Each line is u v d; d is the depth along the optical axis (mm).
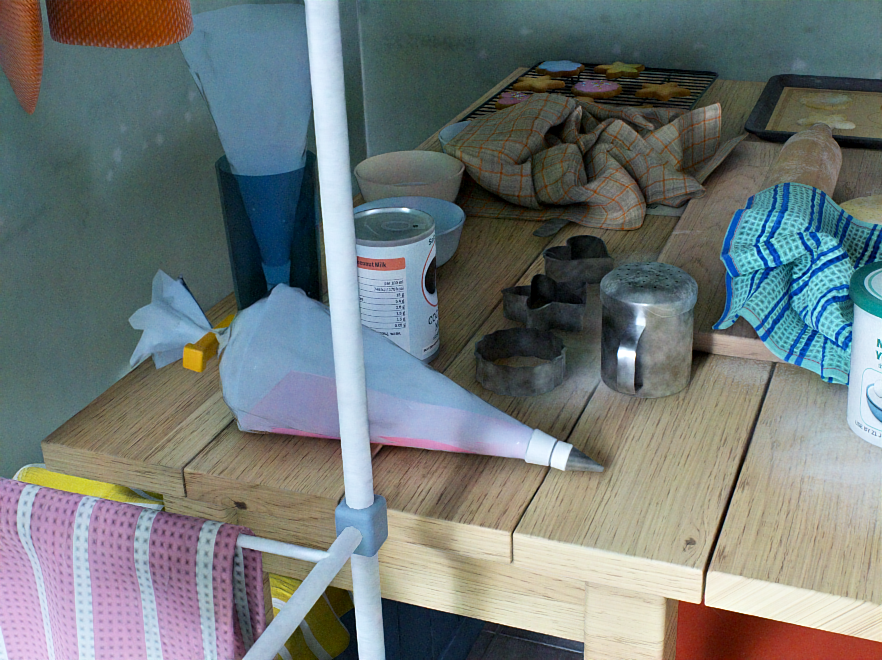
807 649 1134
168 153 1553
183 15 592
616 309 914
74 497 736
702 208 1236
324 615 1225
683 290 910
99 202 1437
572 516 804
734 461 855
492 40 1933
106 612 747
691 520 795
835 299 941
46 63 1321
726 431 891
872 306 822
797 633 1154
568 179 1258
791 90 1648
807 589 730
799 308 996
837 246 960
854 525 784
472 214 1291
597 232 1238
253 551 723
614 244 1209
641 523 794
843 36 1742
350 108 2015
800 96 1622
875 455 856
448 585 893
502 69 1946
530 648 1817
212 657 732
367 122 2072
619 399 938
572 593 855
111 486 1313
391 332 975
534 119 1348
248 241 1766
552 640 1831
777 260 971
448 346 1027
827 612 729
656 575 762
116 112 1444
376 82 2035
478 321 1067
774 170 1188
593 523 796
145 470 886
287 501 849
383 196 1237
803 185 1107
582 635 867
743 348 984
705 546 770
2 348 1315
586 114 1427
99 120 1417
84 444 907
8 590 785
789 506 805
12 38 551
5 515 749
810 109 1569
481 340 979
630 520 797
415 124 2041
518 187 1281
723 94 1660
